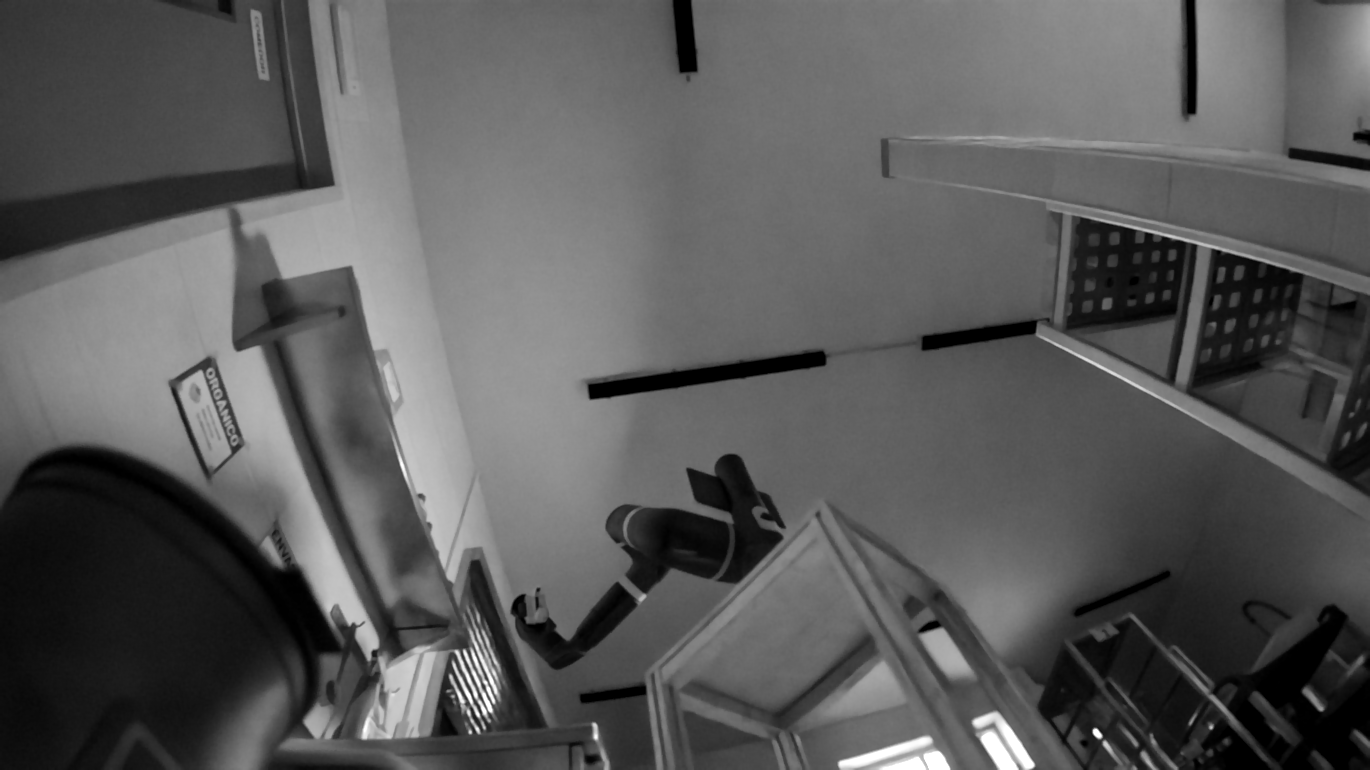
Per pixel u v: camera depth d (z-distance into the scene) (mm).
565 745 921
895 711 4184
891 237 2834
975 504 3550
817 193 2704
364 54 1902
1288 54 2740
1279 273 1044
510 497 3022
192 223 941
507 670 2693
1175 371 1064
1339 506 2839
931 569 3692
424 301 2475
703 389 2968
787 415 3093
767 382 3008
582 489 3066
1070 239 1271
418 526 1471
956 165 1475
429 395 2390
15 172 571
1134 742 1902
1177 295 1480
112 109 793
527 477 2995
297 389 1292
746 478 1436
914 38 2496
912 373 3125
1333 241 532
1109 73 2672
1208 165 724
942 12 2464
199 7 1037
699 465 3119
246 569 430
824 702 1021
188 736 302
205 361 970
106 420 686
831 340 2980
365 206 1889
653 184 2582
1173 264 1451
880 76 2543
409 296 2284
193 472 889
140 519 369
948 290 2984
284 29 1428
